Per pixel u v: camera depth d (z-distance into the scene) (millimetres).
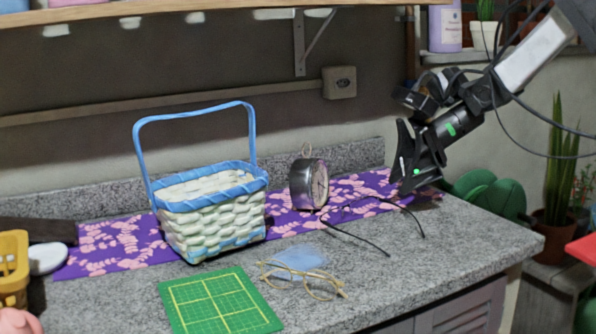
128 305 600
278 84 1030
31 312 560
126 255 739
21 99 811
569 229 1305
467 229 796
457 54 1235
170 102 935
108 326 548
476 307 718
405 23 1132
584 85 1561
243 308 595
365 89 1140
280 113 1055
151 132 938
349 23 1090
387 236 794
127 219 885
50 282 644
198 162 993
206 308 595
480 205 1193
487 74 772
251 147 806
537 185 1523
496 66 761
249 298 619
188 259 699
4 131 805
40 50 813
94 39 856
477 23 1294
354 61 1113
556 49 689
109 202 904
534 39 710
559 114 1277
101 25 857
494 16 3220
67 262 705
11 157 819
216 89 980
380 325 629
